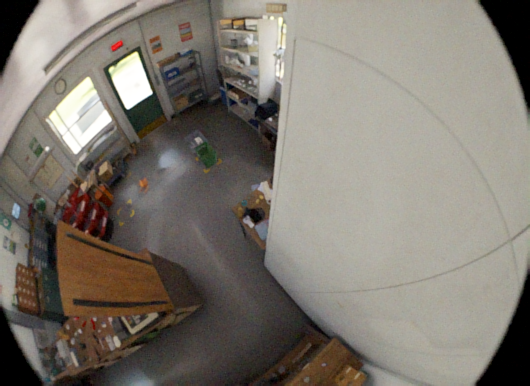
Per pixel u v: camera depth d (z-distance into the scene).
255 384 1.136
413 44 0.069
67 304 0.240
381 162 0.183
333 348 0.884
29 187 1.009
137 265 0.973
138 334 0.838
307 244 0.539
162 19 1.928
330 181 0.294
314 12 0.126
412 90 0.099
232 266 2.087
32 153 0.962
